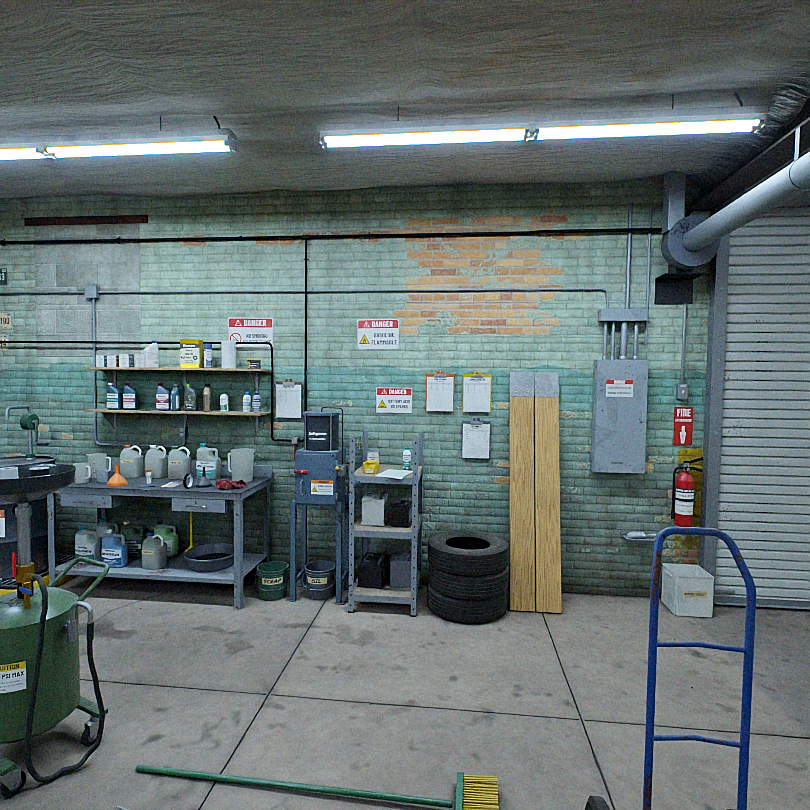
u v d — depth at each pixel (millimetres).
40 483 2145
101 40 2265
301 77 2532
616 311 3915
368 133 2953
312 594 3966
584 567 4129
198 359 4224
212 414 4155
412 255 4164
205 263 4354
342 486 4075
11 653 2106
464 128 2881
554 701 2736
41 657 2113
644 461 3929
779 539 3903
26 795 2077
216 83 2594
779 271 3817
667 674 3005
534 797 2099
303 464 3871
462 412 4178
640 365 3900
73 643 2314
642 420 3885
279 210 4263
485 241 4097
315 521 4353
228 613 3720
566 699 2755
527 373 4089
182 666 3025
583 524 4114
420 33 2206
